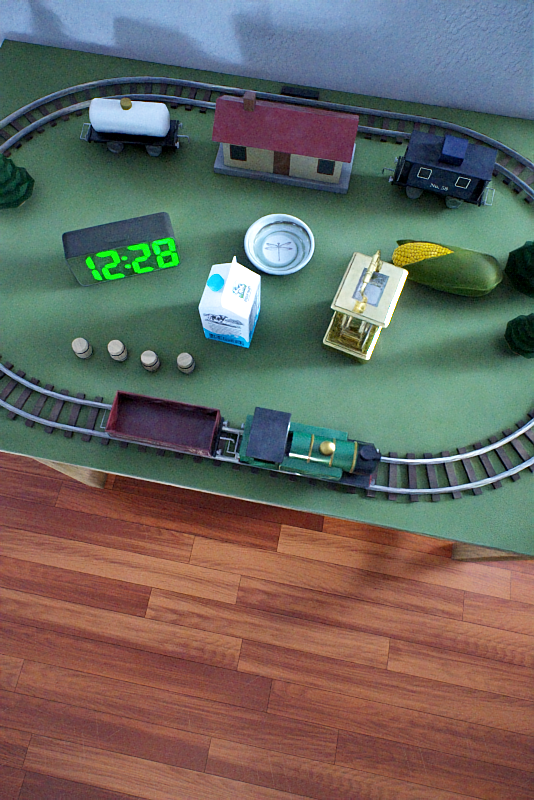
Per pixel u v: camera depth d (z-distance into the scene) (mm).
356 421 647
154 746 1154
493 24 704
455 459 627
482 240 732
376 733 1164
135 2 772
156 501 1325
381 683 1196
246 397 656
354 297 576
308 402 654
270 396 657
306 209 747
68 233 651
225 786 1131
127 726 1166
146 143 747
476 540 602
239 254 723
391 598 1254
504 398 657
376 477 620
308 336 683
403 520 609
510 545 600
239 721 1170
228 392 658
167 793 1126
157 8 774
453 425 646
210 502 1324
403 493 614
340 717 1174
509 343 658
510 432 639
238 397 656
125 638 1223
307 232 709
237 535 1299
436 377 666
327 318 692
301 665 1207
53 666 1203
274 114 677
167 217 663
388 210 747
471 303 700
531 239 733
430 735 1164
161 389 659
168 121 735
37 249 723
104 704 1179
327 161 711
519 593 1259
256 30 775
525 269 671
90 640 1221
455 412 651
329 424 645
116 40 836
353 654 1215
